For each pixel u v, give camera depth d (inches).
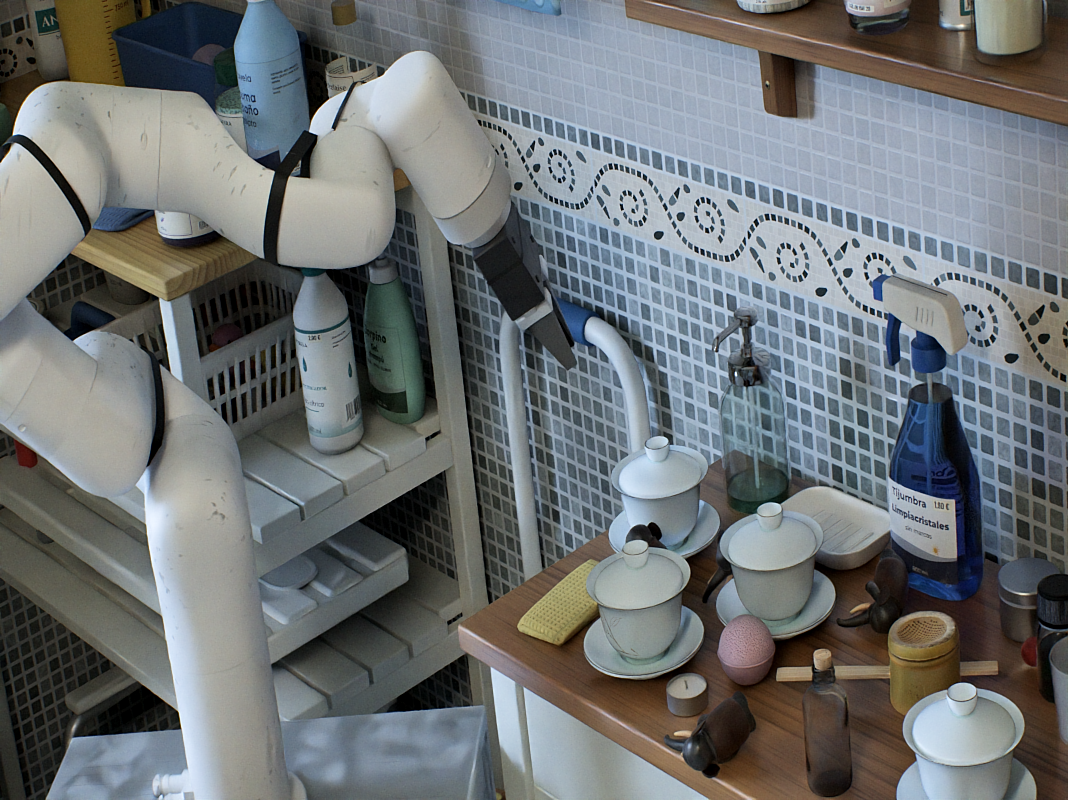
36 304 127.41
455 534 115.74
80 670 139.38
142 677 115.75
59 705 138.84
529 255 82.70
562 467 109.35
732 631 81.30
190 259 102.06
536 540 111.20
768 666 81.43
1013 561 82.83
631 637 82.33
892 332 83.68
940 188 84.74
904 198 86.36
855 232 88.97
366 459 110.96
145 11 125.31
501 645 86.60
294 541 108.21
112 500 112.57
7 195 74.13
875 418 91.02
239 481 83.02
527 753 88.87
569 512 109.94
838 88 87.50
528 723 88.21
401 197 111.71
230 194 76.88
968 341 85.79
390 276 111.76
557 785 87.80
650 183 98.10
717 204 95.00
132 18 122.73
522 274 81.72
